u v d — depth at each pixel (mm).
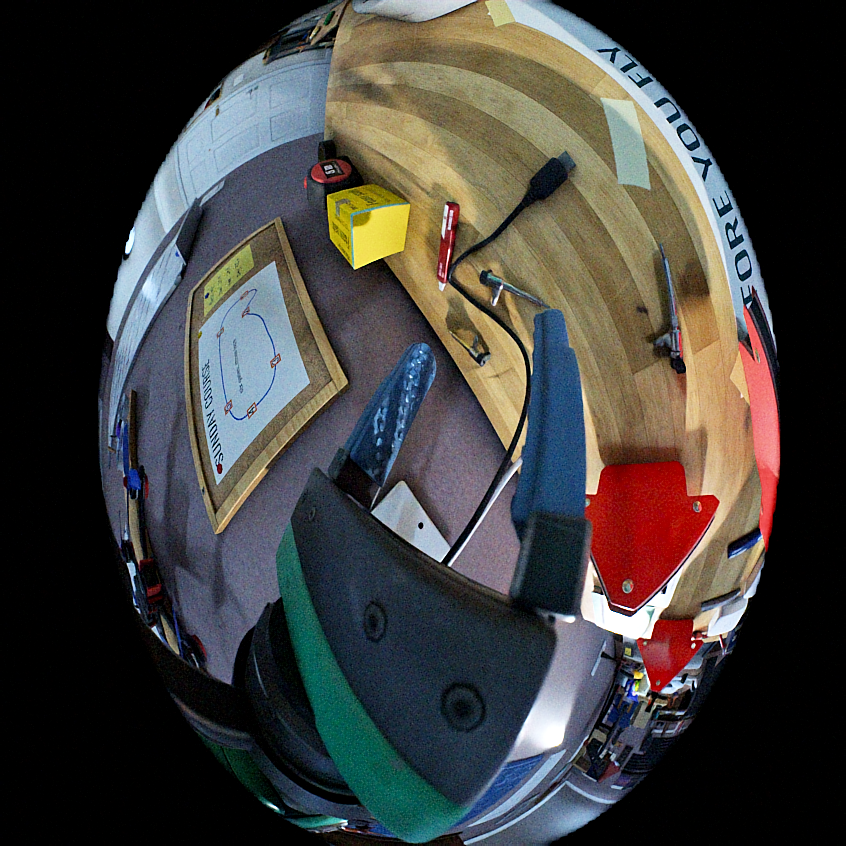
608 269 50
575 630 211
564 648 192
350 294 179
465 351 170
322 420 146
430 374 94
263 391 116
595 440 100
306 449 135
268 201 142
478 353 144
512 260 92
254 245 121
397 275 184
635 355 56
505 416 170
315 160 208
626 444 78
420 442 177
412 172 93
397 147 81
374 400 73
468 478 188
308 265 163
